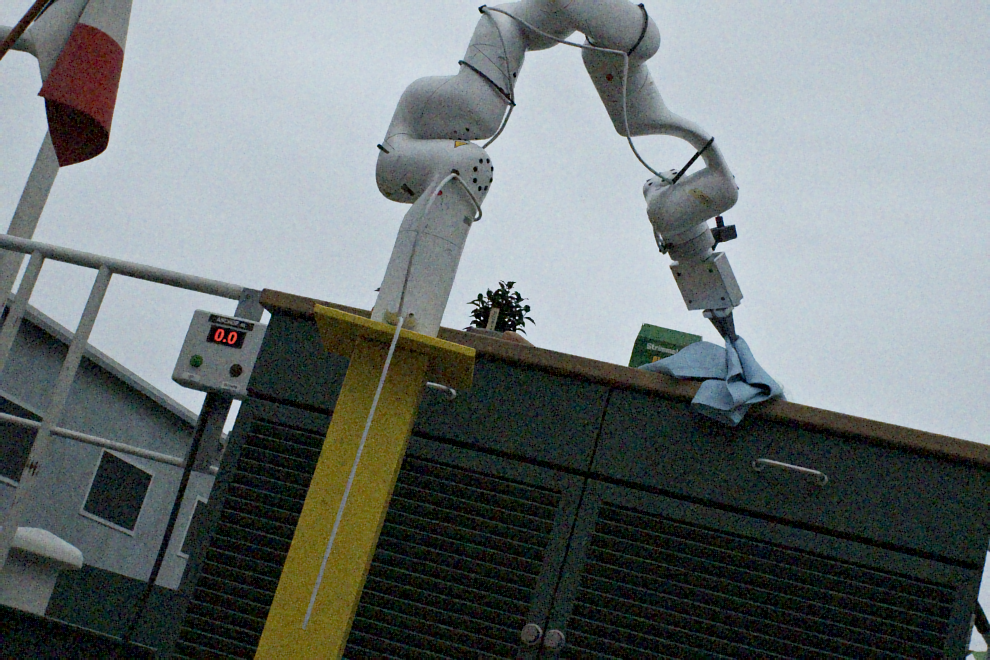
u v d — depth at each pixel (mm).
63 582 5964
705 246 2333
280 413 2448
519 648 2247
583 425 2339
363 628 2314
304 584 1911
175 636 2363
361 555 1924
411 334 1940
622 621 2236
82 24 3410
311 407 2564
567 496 2308
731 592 2221
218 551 2392
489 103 2112
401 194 2127
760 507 2244
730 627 2196
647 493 2285
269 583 2363
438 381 2136
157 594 5966
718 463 2277
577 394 2357
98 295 3184
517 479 2333
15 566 4433
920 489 2205
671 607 2232
